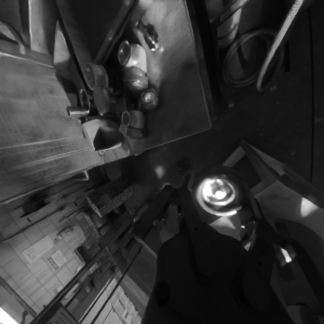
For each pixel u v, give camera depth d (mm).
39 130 505
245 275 52
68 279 2208
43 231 2024
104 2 300
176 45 252
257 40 567
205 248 61
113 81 352
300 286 56
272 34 504
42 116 520
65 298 2100
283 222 317
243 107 815
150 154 1621
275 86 619
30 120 484
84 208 2657
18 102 459
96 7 321
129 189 2154
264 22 529
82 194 2664
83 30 389
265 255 61
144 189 2066
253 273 52
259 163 437
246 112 815
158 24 257
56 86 582
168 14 238
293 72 614
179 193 108
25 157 458
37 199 1765
